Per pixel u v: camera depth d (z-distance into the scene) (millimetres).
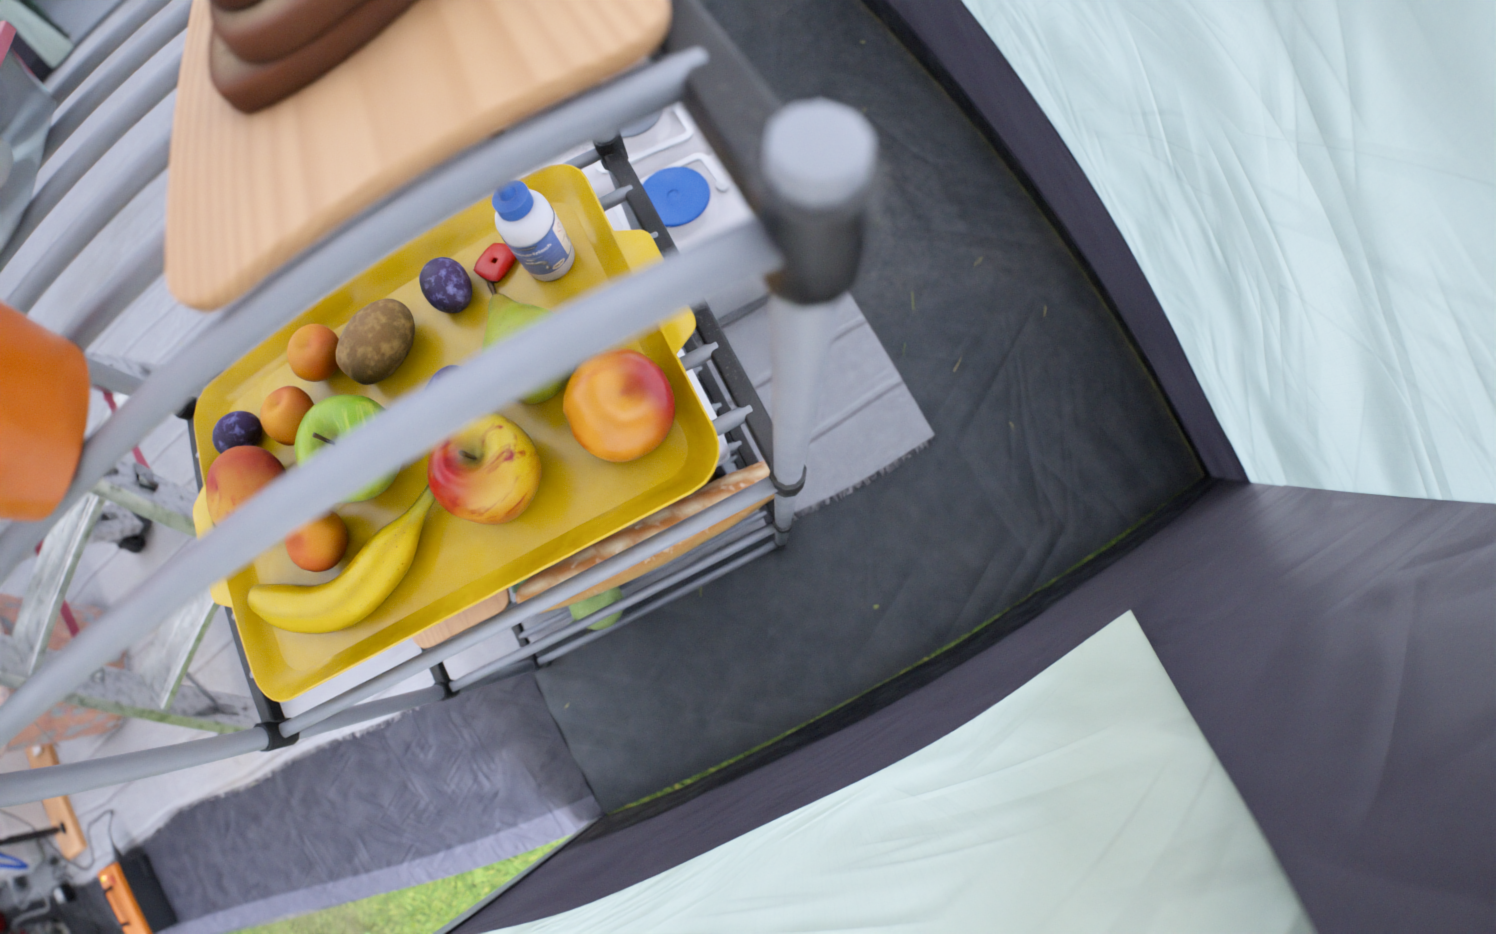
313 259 117
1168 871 146
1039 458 1077
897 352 1119
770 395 1105
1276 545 366
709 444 394
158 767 250
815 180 94
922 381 1108
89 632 100
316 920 907
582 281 433
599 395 351
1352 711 144
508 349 111
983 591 1034
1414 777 95
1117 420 1089
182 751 275
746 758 944
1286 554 332
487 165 121
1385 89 138
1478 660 106
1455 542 167
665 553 651
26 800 149
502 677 819
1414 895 66
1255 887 111
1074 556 1042
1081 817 220
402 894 929
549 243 390
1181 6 259
